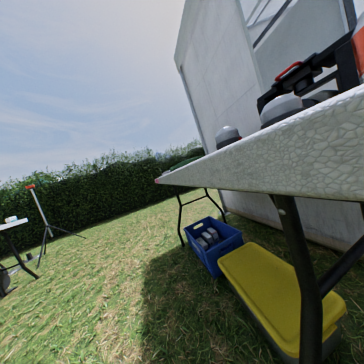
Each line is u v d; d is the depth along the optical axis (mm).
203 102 1192
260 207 974
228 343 427
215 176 119
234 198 1249
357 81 216
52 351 564
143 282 803
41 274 1320
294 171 55
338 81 258
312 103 266
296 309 357
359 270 523
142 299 673
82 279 1008
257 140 67
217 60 891
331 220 594
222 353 404
